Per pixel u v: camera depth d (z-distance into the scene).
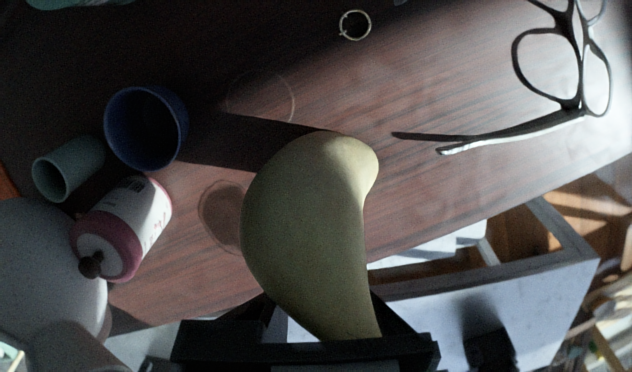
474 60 0.207
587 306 1.239
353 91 0.224
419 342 0.091
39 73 0.213
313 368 0.091
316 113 0.233
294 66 0.216
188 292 0.335
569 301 0.541
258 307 0.132
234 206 0.274
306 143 0.201
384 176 0.257
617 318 1.314
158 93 0.188
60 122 0.236
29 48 0.201
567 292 0.527
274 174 0.158
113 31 0.200
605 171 1.112
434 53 0.207
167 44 0.207
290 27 0.202
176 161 0.255
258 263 0.127
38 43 0.199
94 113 0.233
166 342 0.629
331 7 0.195
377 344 0.093
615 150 0.233
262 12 0.197
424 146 0.243
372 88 0.222
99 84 0.221
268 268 0.123
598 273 1.422
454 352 0.616
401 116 0.231
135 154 0.213
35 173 0.197
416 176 0.256
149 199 0.244
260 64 0.215
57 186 0.217
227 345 0.097
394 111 0.230
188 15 0.197
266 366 0.093
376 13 0.195
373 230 0.284
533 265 0.521
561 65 0.202
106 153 0.252
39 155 0.253
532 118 0.226
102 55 0.209
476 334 0.584
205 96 0.227
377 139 0.241
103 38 0.202
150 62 0.213
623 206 1.198
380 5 0.193
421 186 0.260
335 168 0.178
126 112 0.210
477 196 0.263
